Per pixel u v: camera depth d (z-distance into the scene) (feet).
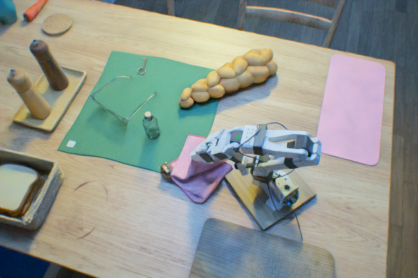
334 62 3.650
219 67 3.636
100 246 2.710
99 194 2.929
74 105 3.399
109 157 3.103
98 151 3.135
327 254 2.612
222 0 7.828
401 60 6.881
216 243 2.658
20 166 2.904
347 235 2.741
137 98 3.436
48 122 3.277
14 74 2.859
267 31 7.317
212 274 2.545
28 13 3.931
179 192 2.933
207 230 2.710
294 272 2.549
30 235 2.757
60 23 3.932
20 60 3.704
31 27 3.959
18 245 2.718
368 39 7.180
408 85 6.561
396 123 6.132
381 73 3.570
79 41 3.841
